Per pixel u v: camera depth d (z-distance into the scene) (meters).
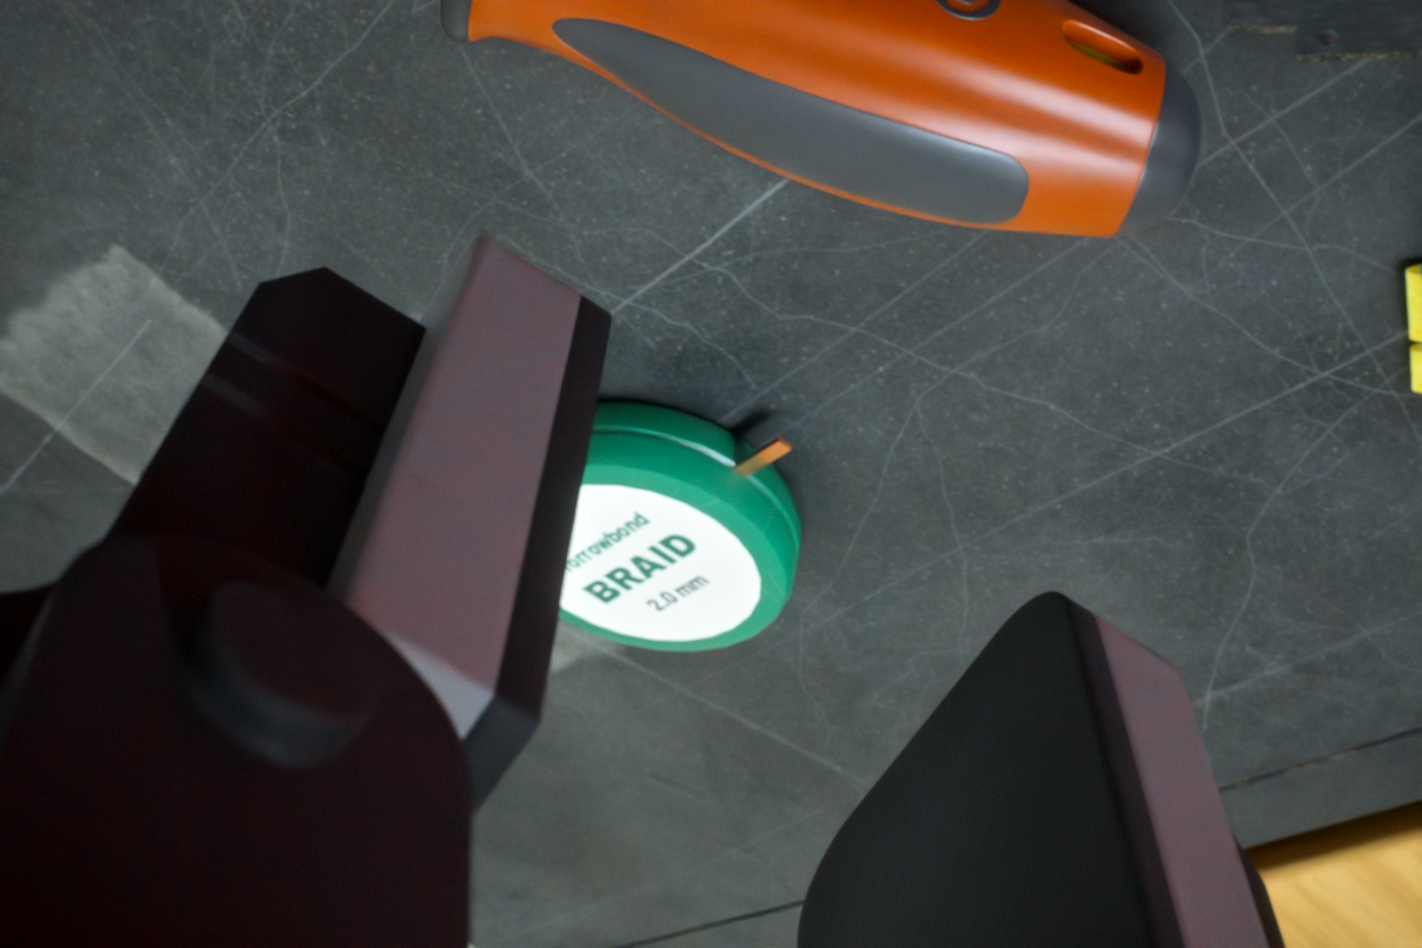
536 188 0.257
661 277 0.264
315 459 0.076
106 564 0.054
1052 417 0.268
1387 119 0.220
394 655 0.059
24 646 0.053
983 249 0.248
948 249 0.250
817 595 0.309
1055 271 0.249
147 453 0.319
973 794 0.095
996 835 0.091
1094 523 0.283
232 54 0.250
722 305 0.266
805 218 0.251
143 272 0.286
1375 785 0.316
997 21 0.202
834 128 0.202
